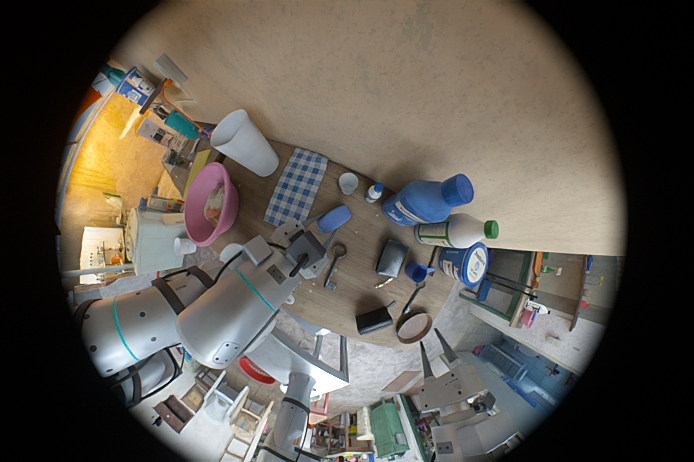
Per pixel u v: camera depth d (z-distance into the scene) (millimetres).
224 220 284
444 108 94
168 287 75
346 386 915
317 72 116
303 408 173
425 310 350
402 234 379
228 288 107
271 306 134
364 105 156
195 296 110
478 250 240
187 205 287
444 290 357
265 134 396
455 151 139
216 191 321
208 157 394
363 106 159
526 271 391
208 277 151
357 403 843
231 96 196
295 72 121
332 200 389
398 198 260
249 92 179
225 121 198
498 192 129
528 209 90
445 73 56
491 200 155
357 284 365
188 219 287
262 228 381
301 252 160
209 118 367
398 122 158
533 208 79
